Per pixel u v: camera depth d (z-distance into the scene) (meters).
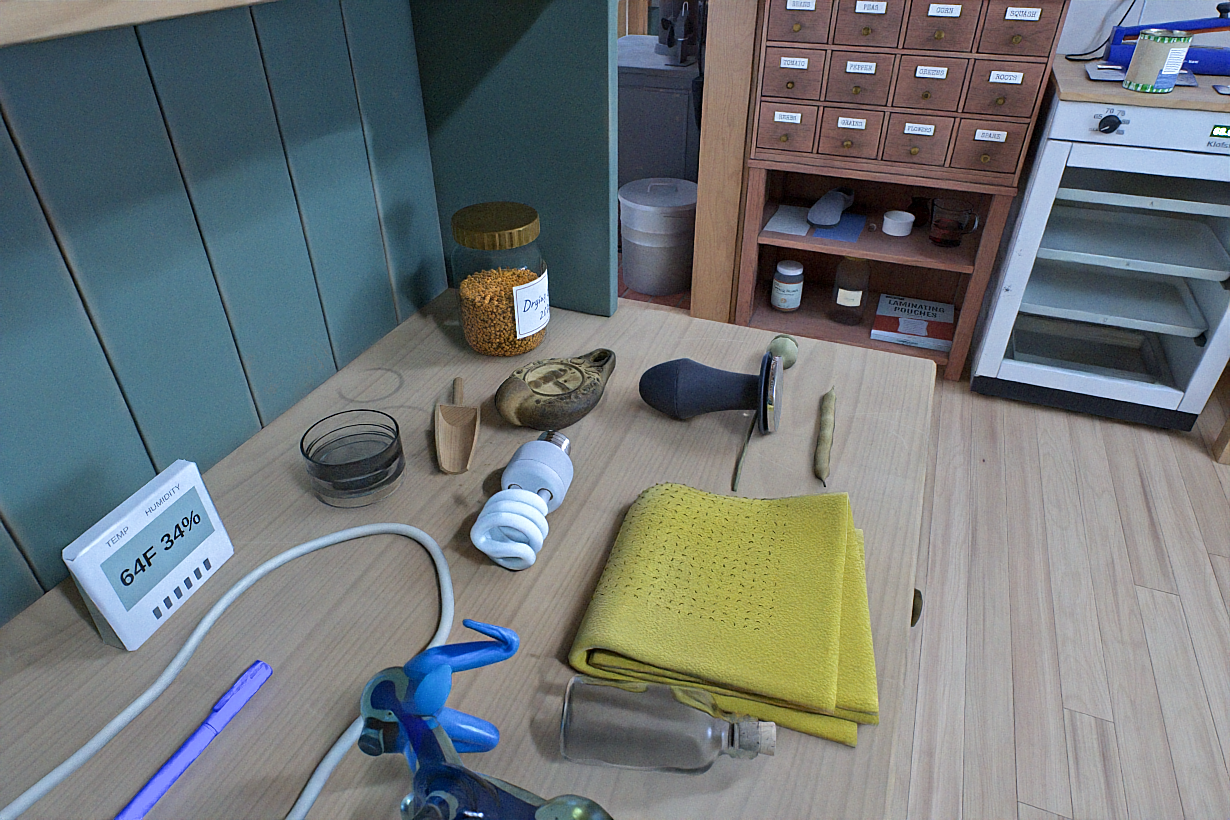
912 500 0.538
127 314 0.480
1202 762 1.321
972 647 1.522
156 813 0.359
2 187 0.400
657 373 0.603
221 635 0.444
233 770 0.376
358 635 0.444
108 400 0.480
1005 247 2.145
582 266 0.745
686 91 2.815
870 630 0.431
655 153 2.988
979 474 1.965
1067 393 2.128
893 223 2.305
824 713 0.392
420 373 0.681
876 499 0.539
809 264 2.717
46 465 0.452
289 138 0.573
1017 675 1.468
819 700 0.381
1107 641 1.532
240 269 0.555
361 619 0.453
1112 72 1.846
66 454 0.462
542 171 0.707
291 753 0.384
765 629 0.419
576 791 0.367
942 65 1.909
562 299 0.774
